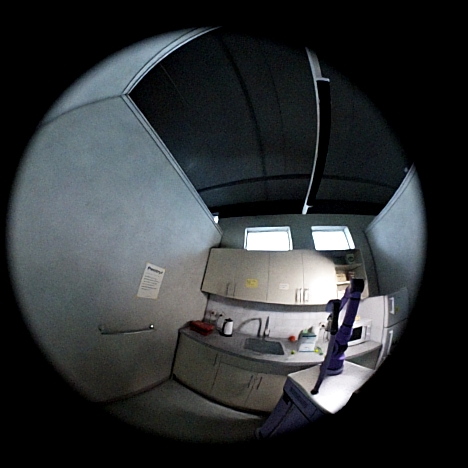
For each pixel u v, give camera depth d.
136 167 0.599
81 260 0.305
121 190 0.530
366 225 0.831
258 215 2.060
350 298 0.293
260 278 1.184
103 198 0.423
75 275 0.257
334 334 0.195
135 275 0.635
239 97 0.619
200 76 0.380
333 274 0.774
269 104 0.607
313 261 0.978
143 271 0.702
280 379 0.328
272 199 2.067
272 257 1.249
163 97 0.612
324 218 1.392
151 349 0.571
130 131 0.447
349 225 1.065
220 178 1.930
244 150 1.326
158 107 0.746
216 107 0.791
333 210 1.347
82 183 0.278
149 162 0.696
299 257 1.088
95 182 0.353
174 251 1.028
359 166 0.580
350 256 0.758
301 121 0.637
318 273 0.883
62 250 0.203
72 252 0.258
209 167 1.745
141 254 0.700
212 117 0.933
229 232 2.139
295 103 0.460
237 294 1.194
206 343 0.765
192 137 1.249
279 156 1.235
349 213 1.129
